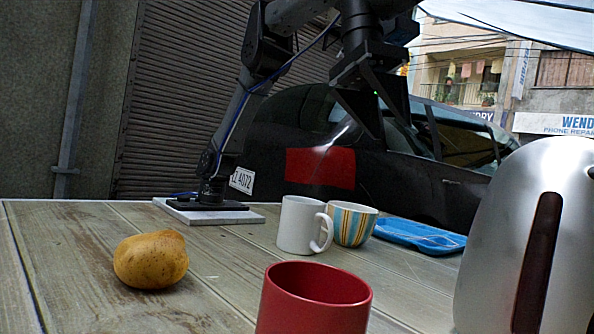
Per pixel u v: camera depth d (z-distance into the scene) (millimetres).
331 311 222
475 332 366
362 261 661
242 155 2468
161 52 3026
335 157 1913
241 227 759
